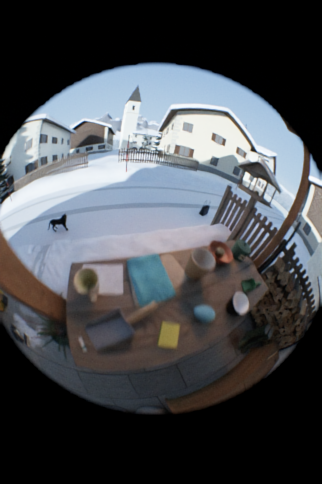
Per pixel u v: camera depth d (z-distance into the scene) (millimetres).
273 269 703
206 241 1415
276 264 633
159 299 345
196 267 353
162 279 390
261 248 1056
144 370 475
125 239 1304
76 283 274
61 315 274
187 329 277
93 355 160
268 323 518
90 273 326
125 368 152
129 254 1165
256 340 477
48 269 932
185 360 575
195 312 297
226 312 319
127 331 253
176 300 356
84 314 259
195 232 1493
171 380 381
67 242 1314
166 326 266
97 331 228
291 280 414
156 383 348
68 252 1206
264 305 676
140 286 354
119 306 313
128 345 219
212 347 658
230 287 406
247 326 770
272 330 384
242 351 495
